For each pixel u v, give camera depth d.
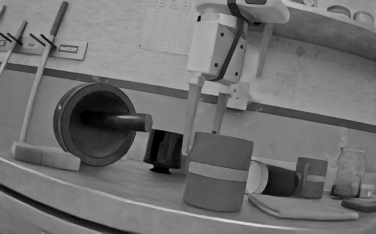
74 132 0.574
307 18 0.799
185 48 0.994
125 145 0.582
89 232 0.310
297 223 0.327
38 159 0.383
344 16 0.752
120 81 0.994
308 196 0.622
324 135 0.921
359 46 0.869
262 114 0.946
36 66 1.028
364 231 0.292
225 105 0.443
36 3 1.077
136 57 1.003
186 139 0.385
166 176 0.642
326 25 0.806
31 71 1.026
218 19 0.380
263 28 0.938
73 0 1.061
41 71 0.976
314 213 0.353
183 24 1.008
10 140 0.991
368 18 0.781
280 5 0.348
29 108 0.945
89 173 0.442
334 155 0.908
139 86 0.987
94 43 1.023
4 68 0.967
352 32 0.793
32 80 1.020
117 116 0.557
